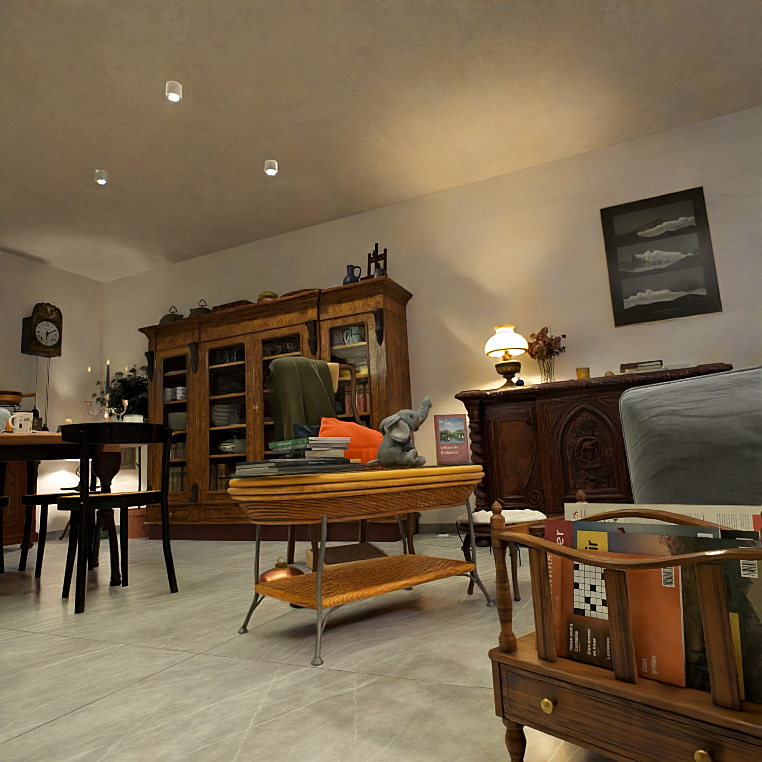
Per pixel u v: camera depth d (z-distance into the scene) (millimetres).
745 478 1025
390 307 4037
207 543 4144
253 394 4295
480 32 2753
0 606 2324
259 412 4259
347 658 1470
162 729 1108
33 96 3026
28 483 3318
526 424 3314
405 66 2963
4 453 2786
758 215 3391
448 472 1792
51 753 1029
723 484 1055
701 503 1086
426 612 1885
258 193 4230
